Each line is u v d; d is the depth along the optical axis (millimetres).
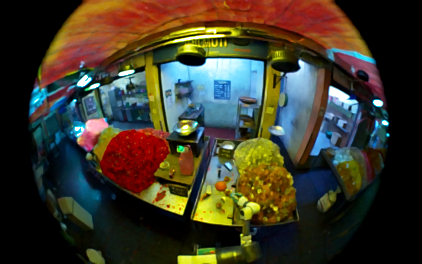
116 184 917
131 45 1244
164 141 1587
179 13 695
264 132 1968
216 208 912
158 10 558
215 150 1529
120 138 1095
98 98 2608
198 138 1307
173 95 2749
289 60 610
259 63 1999
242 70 3131
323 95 1316
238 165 1310
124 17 416
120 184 923
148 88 2007
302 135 2097
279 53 648
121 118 5032
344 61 578
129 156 1087
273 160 1177
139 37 1115
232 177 1235
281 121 3413
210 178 1237
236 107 3747
